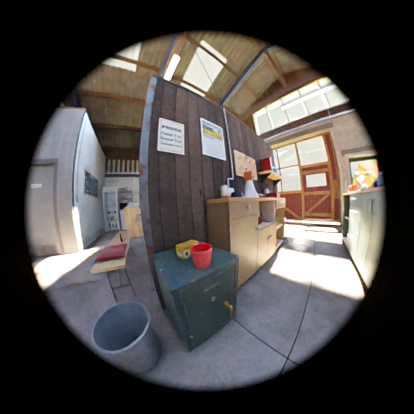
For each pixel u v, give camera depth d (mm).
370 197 418
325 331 270
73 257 1241
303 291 632
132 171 4459
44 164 985
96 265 525
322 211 2550
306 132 2338
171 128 684
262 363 248
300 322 396
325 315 359
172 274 416
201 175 864
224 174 1029
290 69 1808
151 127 598
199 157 849
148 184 619
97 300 596
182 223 769
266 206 1390
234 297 550
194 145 817
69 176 1329
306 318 404
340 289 475
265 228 1050
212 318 445
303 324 375
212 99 3226
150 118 582
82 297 565
